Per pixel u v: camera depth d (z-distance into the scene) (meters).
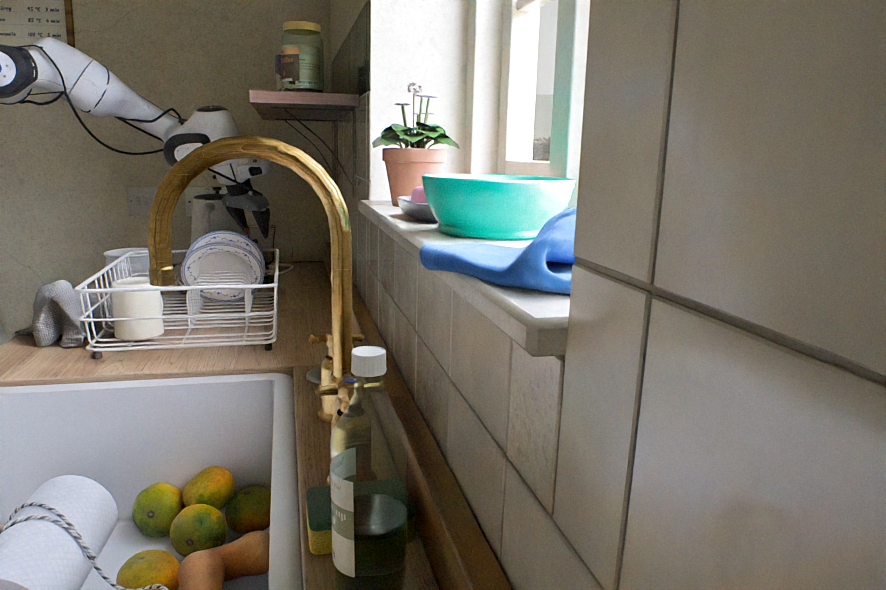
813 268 0.169
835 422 0.163
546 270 0.373
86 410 0.920
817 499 0.169
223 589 0.830
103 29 1.683
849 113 0.156
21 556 0.695
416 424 0.667
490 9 1.013
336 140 1.724
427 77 1.057
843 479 0.161
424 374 0.680
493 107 1.051
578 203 0.308
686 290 0.226
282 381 0.970
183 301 1.320
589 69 0.292
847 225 0.158
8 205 1.724
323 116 1.536
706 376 0.216
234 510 0.934
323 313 1.341
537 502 0.375
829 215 0.163
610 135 0.275
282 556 0.550
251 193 1.510
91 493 0.855
